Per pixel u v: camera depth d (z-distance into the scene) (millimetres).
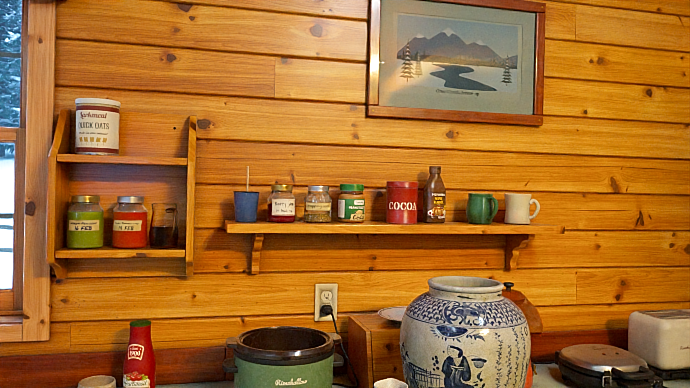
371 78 1744
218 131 1655
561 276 1942
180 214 1614
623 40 1991
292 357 1315
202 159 1645
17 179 1617
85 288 1573
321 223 1596
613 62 1982
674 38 2044
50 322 1561
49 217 1393
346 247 1754
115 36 1583
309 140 1722
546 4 1914
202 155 1645
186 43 1630
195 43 1636
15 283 1619
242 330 1680
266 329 1535
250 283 1684
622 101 1993
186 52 1631
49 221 1394
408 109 1775
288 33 1702
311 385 1340
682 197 2061
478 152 1861
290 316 1716
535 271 1917
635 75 2005
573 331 1935
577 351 1678
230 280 1669
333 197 1742
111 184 1568
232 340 1404
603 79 1973
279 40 1695
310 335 1524
